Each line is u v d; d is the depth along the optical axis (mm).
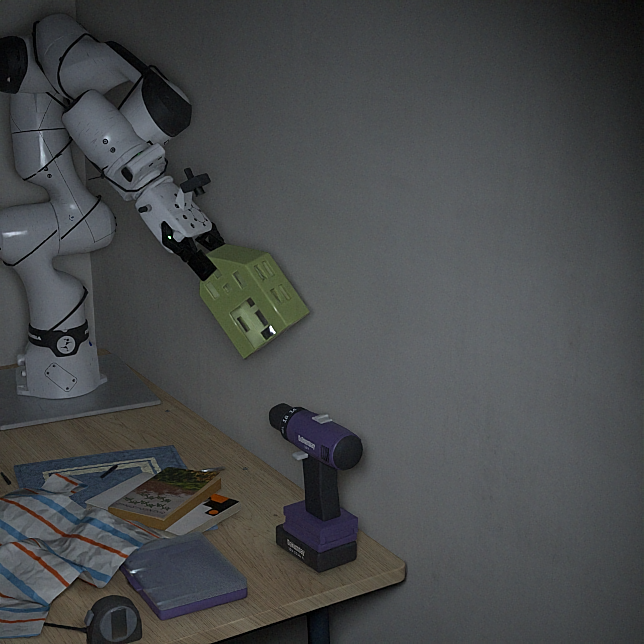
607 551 1519
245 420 2320
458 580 1804
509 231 1579
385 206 1809
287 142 2021
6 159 2713
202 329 2417
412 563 1903
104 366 2690
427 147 1699
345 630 2120
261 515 2029
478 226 1632
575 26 1421
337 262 1948
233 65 2135
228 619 1725
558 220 1498
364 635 2067
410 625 1937
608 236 1430
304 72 1941
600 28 1388
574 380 1520
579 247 1474
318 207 1970
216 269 1981
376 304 1872
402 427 1866
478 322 1665
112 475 2168
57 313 2467
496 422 1667
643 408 1427
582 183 1453
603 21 1383
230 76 2151
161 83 2026
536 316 1561
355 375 1957
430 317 1758
